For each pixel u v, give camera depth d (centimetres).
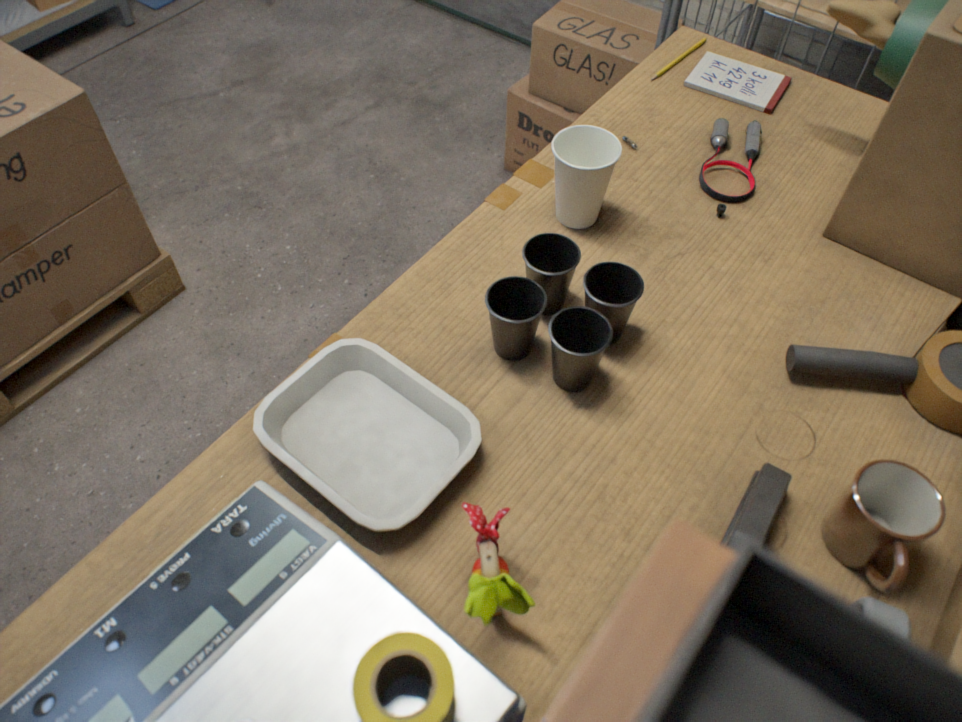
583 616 71.8
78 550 168.4
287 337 205.6
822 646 25.9
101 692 60.8
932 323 94.5
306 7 309.0
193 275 218.8
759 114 120.2
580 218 101.9
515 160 243.3
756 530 71.9
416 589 73.2
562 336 86.5
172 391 194.4
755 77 124.7
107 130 258.7
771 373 89.4
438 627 60.0
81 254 182.8
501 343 87.4
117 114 264.1
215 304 212.3
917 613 72.5
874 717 25.8
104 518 173.1
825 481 80.9
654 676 26.9
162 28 297.9
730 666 26.8
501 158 252.7
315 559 65.8
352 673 57.8
